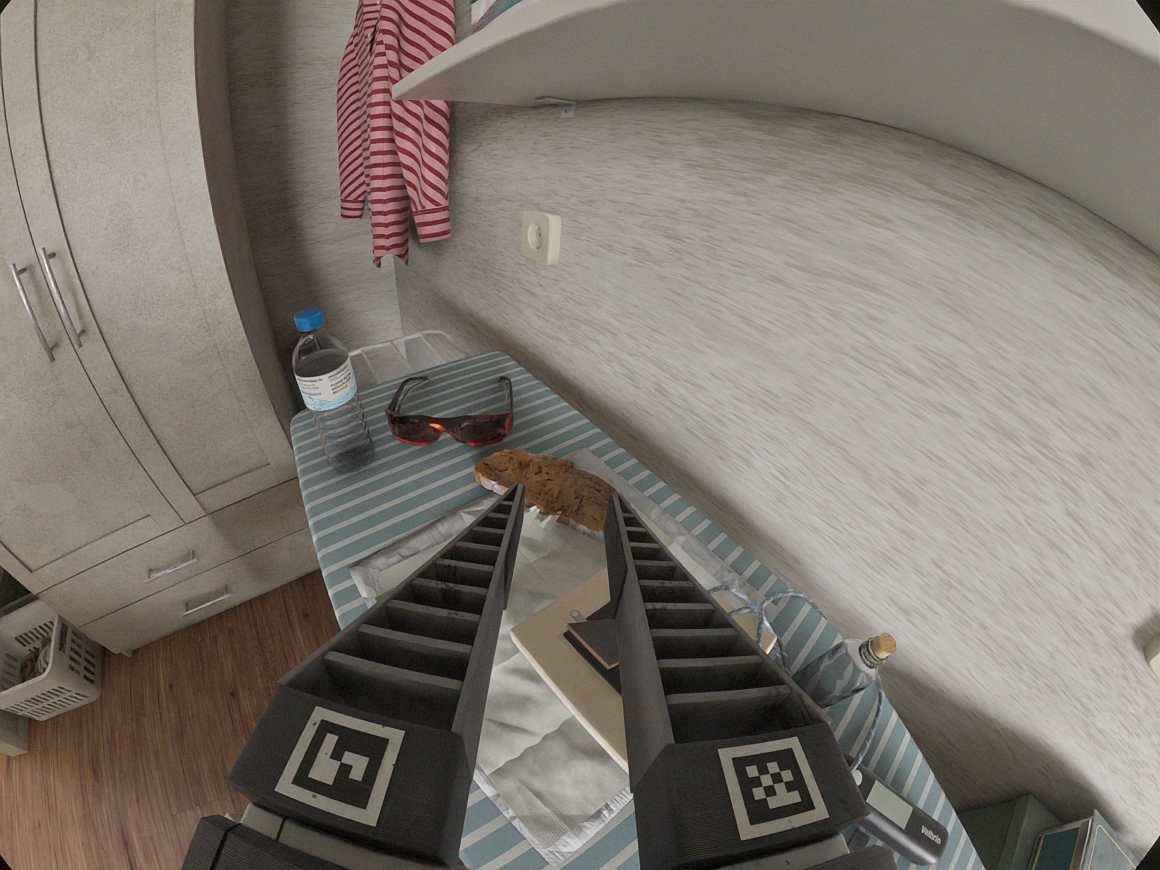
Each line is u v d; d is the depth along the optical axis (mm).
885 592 299
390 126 484
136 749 460
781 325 318
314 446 401
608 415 578
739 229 312
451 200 743
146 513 593
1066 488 142
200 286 499
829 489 329
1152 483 78
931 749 257
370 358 1429
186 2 182
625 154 372
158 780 431
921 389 232
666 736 57
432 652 72
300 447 396
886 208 204
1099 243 84
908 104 120
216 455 685
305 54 646
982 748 199
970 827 165
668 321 425
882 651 169
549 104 421
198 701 662
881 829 126
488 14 217
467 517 351
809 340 301
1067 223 99
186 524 683
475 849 147
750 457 398
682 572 109
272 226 914
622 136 363
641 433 533
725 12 100
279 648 877
